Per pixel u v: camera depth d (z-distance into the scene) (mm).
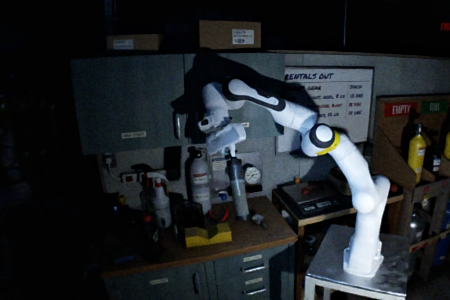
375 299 2215
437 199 2197
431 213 2484
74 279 2175
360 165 1267
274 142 1946
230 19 4682
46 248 2492
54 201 3337
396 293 1136
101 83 1195
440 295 2210
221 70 1405
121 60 1208
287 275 1667
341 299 2225
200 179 1681
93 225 2960
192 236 1433
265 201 1936
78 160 3518
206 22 1353
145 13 4134
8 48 3261
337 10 5407
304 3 5120
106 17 1395
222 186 1867
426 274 2320
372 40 5890
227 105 1260
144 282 1314
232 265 1495
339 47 5624
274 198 1992
